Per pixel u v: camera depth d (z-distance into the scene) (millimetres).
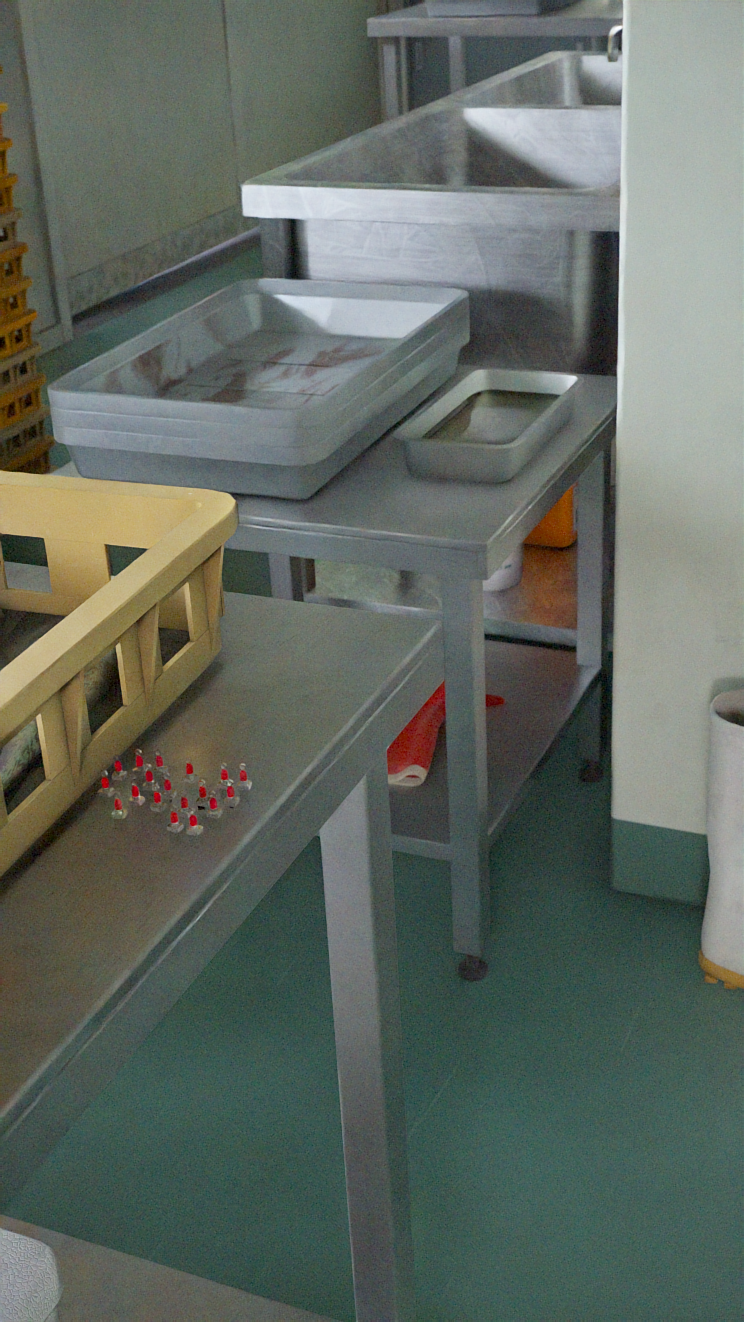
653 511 2029
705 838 2198
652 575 2066
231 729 988
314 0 6414
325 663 1060
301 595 2661
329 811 976
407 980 2145
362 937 1165
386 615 1119
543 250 2372
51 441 3688
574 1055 1999
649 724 2158
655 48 1798
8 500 1084
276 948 2221
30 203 4749
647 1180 1810
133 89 5354
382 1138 1243
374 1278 1314
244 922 2277
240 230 6104
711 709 1958
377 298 2389
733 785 1954
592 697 2492
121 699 990
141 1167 1867
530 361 2459
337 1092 1962
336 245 2497
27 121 4684
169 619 1080
